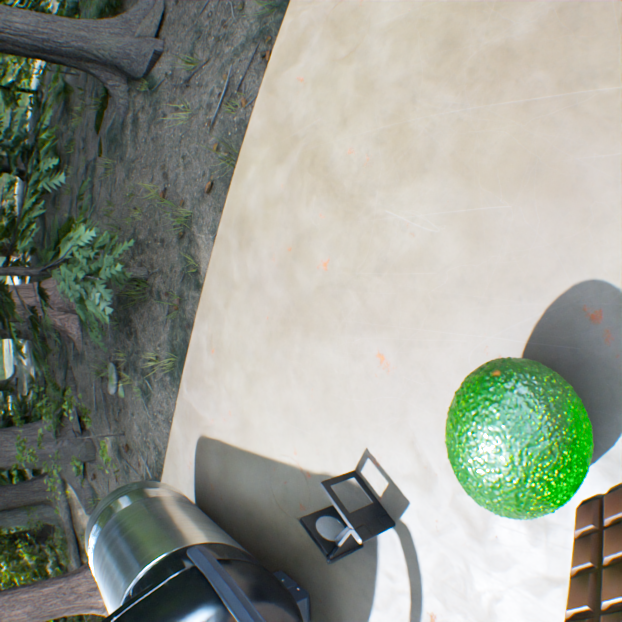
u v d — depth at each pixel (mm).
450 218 273
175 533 391
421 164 289
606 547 166
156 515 431
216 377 518
